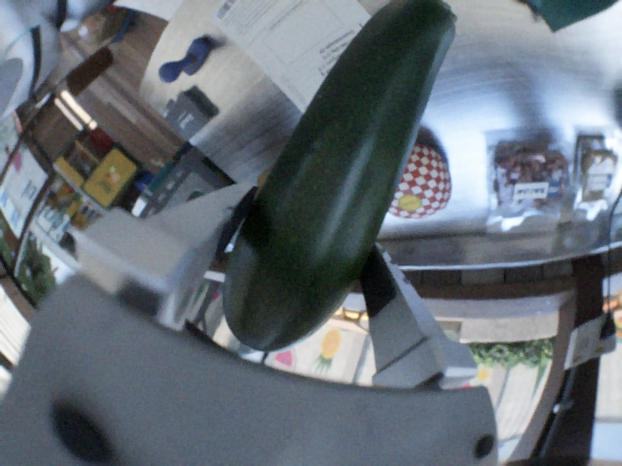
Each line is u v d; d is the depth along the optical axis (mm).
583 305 103
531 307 257
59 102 1659
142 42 926
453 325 3546
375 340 61
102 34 530
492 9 57
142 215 389
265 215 67
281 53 211
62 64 906
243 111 310
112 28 570
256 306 67
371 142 58
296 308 66
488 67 128
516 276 289
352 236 64
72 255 2026
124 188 2377
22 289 1160
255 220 69
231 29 192
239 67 243
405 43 51
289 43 197
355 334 4785
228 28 191
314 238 62
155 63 254
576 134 78
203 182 511
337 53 192
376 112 56
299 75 231
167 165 1468
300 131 66
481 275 347
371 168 60
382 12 54
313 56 204
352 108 57
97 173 1995
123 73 1200
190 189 570
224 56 231
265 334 69
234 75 256
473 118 189
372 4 131
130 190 2832
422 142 250
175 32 200
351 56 58
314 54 202
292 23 174
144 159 2385
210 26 191
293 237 62
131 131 1927
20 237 1250
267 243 64
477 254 322
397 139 60
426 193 246
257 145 368
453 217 337
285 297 64
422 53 52
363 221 64
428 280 423
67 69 1032
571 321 130
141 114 1640
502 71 120
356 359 4373
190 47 209
